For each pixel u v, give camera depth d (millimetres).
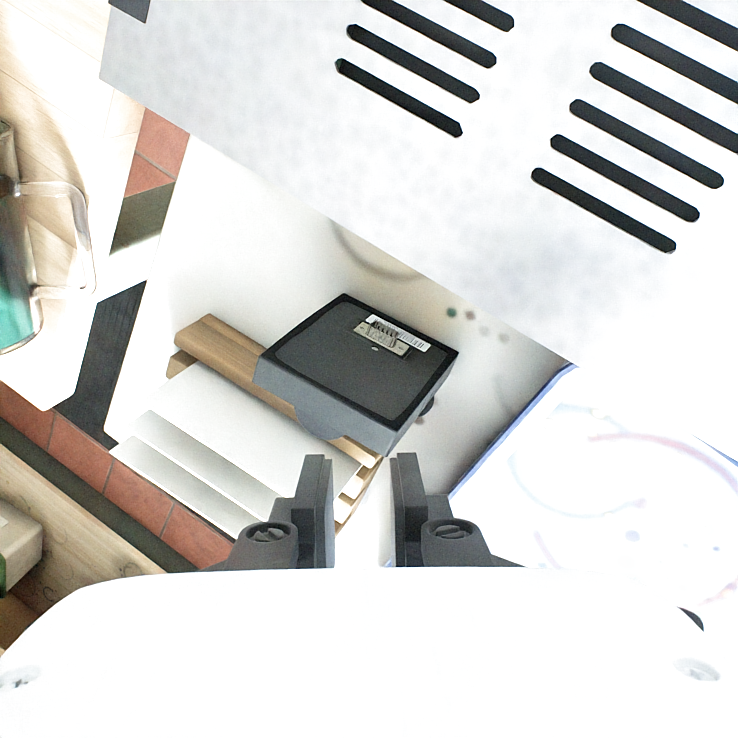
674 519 395
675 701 80
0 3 425
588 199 187
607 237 181
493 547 456
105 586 114
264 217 432
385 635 92
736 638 409
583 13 163
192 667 86
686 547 398
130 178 1512
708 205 168
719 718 77
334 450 440
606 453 396
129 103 435
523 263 193
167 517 1945
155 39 213
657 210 174
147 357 526
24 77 440
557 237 186
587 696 80
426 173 194
